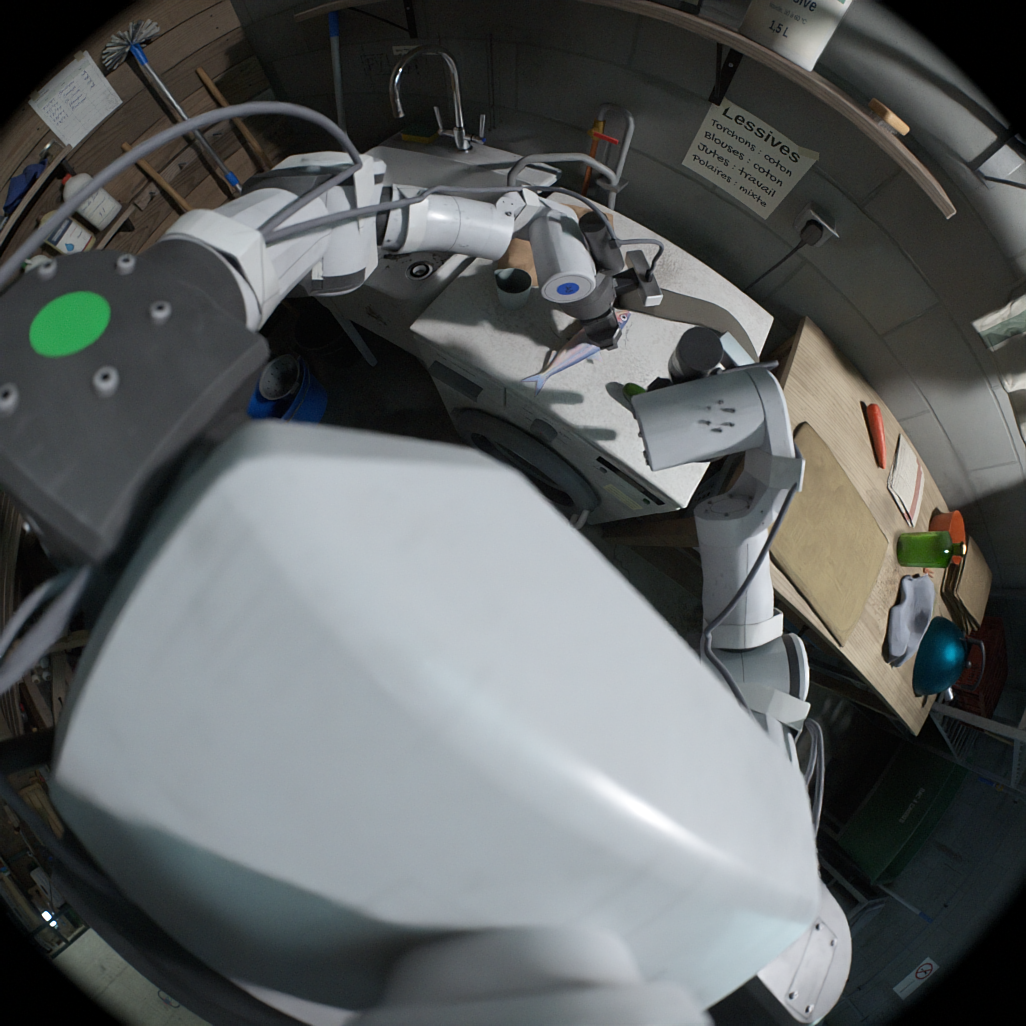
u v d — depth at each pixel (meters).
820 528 0.538
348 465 0.058
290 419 1.217
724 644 0.278
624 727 0.056
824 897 0.066
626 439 0.587
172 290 0.073
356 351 1.402
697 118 0.327
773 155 0.305
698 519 0.279
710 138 0.355
